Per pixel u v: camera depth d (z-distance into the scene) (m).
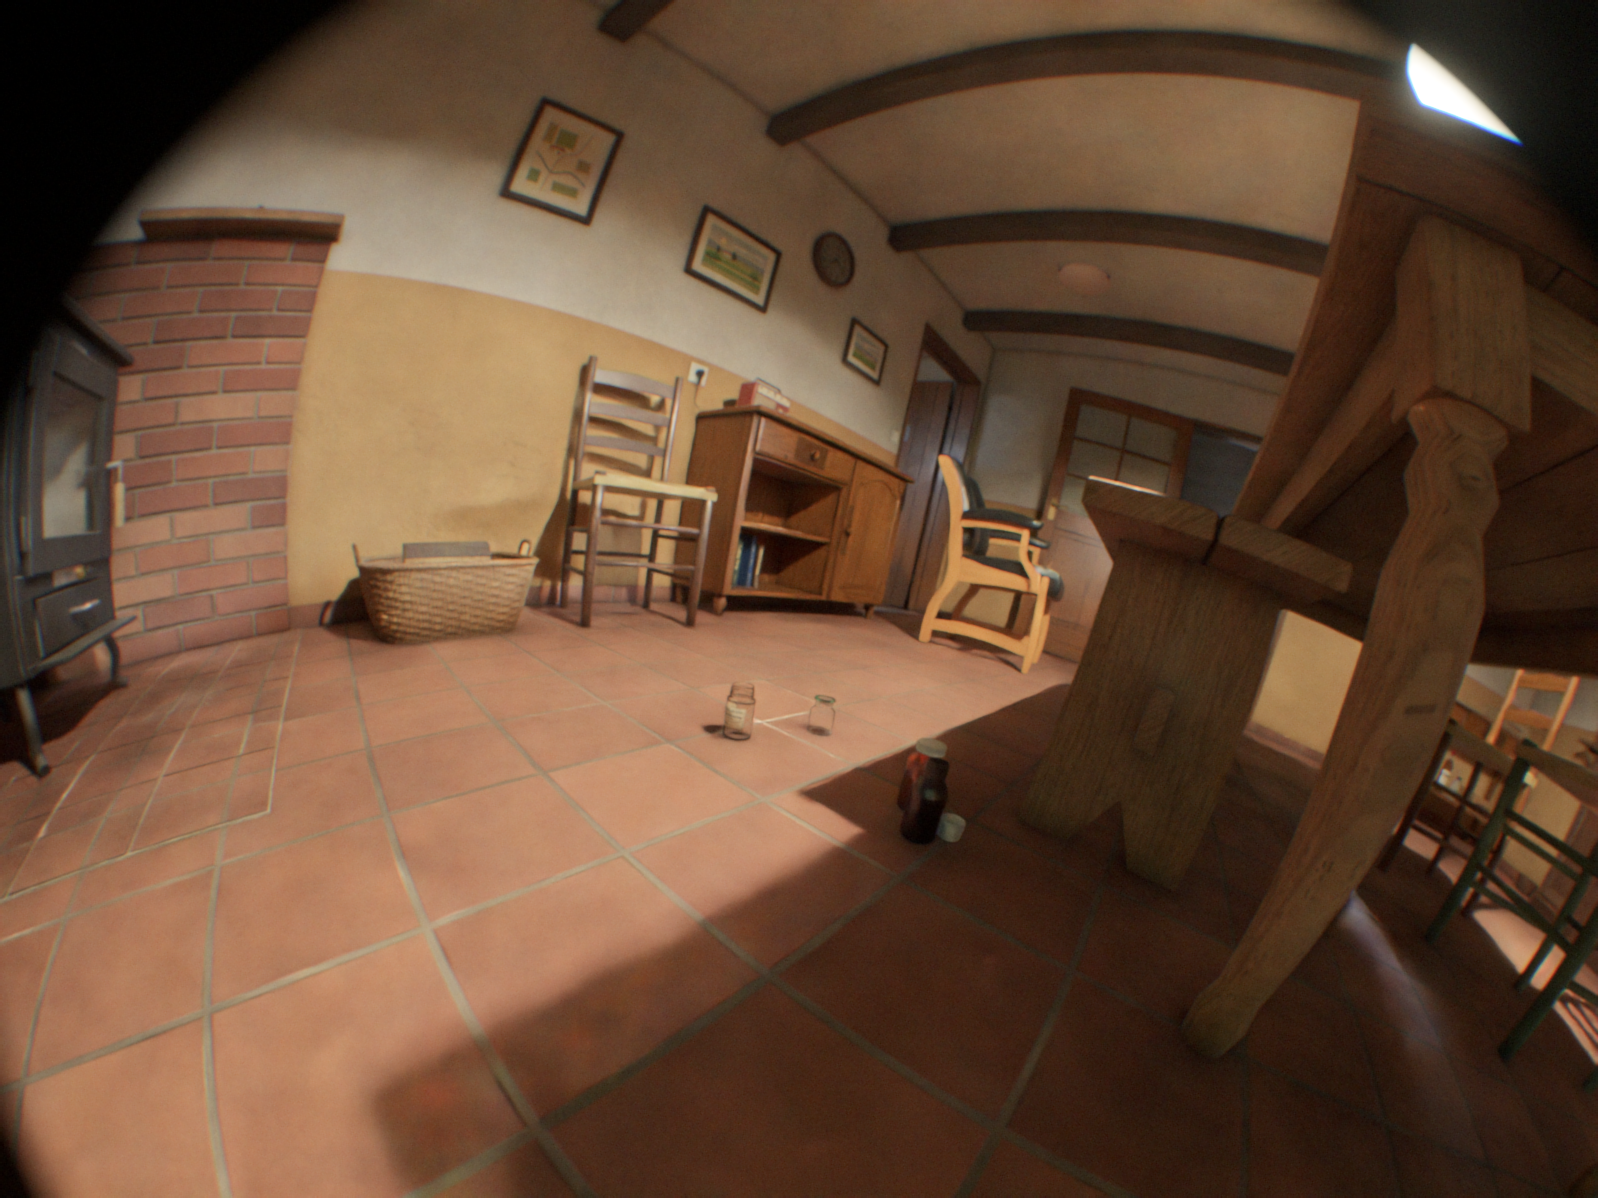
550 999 0.288
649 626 1.460
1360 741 0.229
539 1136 0.202
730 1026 0.311
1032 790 0.689
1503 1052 0.260
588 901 0.384
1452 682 0.172
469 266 0.757
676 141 0.881
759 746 0.763
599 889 0.401
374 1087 0.179
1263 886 0.658
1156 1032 0.357
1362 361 0.249
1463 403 0.110
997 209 1.464
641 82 0.619
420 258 0.633
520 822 0.454
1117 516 0.430
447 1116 0.188
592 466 1.462
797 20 0.472
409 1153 0.158
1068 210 1.315
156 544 0.412
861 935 0.426
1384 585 0.207
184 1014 0.128
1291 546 0.329
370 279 0.564
